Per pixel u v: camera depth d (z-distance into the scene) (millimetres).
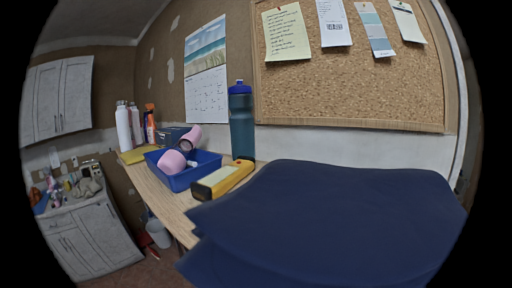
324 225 132
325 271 67
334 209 160
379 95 246
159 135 612
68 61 346
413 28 125
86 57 519
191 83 598
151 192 262
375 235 90
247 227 134
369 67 246
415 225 65
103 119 962
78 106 552
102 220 548
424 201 88
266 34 370
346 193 193
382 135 261
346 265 66
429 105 155
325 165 321
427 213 63
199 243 136
